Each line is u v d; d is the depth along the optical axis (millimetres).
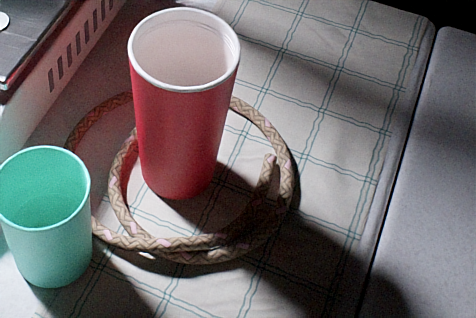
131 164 708
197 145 615
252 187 688
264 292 617
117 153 704
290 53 805
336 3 856
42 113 720
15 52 662
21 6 703
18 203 631
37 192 639
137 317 604
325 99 760
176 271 631
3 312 609
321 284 621
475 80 776
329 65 792
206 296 615
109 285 623
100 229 646
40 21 689
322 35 823
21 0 709
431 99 759
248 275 628
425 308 606
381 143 721
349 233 654
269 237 652
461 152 713
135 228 647
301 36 822
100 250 646
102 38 825
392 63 793
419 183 689
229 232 642
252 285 622
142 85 578
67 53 730
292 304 609
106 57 805
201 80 662
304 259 637
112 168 692
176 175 646
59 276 607
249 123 740
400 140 725
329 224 660
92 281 626
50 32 688
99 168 706
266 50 808
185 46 644
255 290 618
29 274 611
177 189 663
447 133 729
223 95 581
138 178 697
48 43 700
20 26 685
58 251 579
